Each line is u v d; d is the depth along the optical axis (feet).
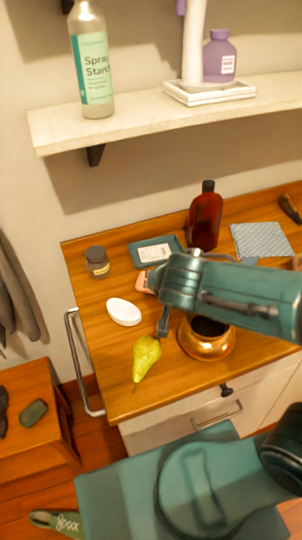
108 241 2.975
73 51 1.570
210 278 1.077
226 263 1.075
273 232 3.023
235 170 2.998
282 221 3.172
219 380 2.040
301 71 2.468
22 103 2.015
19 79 1.912
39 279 3.061
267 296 0.883
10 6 1.628
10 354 3.655
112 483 1.528
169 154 2.648
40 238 2.760
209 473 1.323
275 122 2.783
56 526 3.368
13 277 2.390
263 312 0.861
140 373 2.017
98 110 1.757
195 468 1.325
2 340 2.729
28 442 3.045
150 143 2.524
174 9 1.924
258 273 0.956
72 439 4.411
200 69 1.852
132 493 1.490
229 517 1.192
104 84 1.677
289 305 0.823
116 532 1.367
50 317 3.470
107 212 2.820
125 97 2.083
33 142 1.622
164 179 2.796
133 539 1.343
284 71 2.470
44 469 3.732
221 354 1.971
